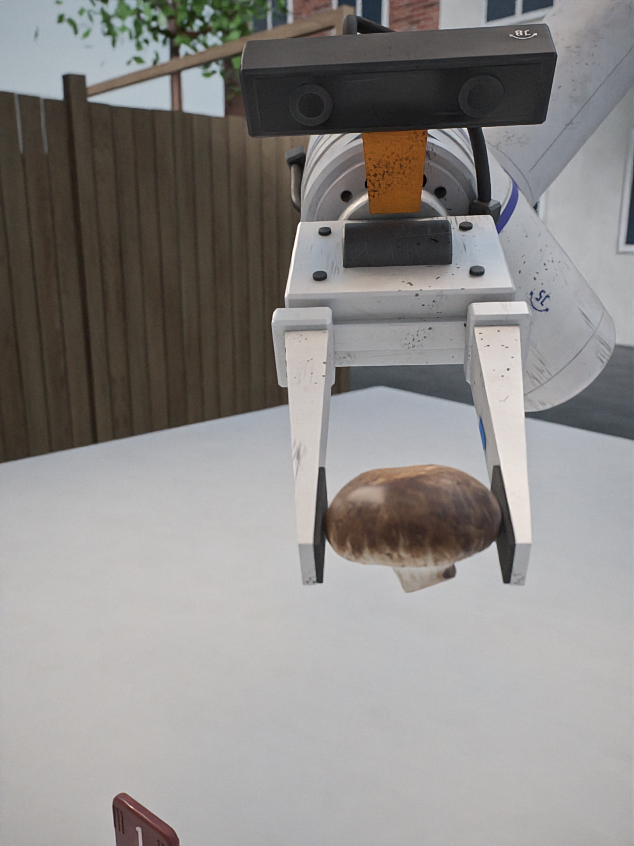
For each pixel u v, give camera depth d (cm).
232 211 380.0
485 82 29.1
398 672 63.4
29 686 61.4
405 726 56.6
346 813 48.2
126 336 355.6
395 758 53.2
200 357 386.1
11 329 318.9
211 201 370.9
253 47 30.3
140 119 338.2
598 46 60.4
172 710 58.4
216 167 369.0
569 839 46.2
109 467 116.6
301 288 29.6
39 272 322.0
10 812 48.3
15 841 46.0
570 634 69.3
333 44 29.9
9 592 77.1
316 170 37.0
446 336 29.4
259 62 29.5
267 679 62.4
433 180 34.9
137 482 109.8
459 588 78.1
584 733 55.9
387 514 18.8
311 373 26.0
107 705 59.0
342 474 113.5
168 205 355.8
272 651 66.5
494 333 27.1
